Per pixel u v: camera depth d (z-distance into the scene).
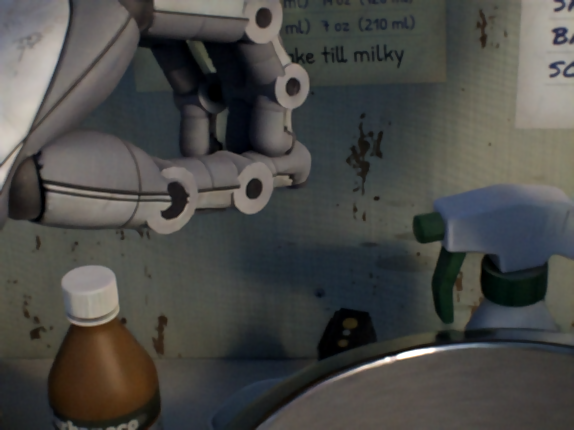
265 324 1.023
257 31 0.447
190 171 0.443
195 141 0.488
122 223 0.422
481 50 0.906
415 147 0.944
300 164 0.475
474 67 0.912
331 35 0.907
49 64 0.396
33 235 0.999
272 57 0.454
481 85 0.918
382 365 0.730
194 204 0.441
